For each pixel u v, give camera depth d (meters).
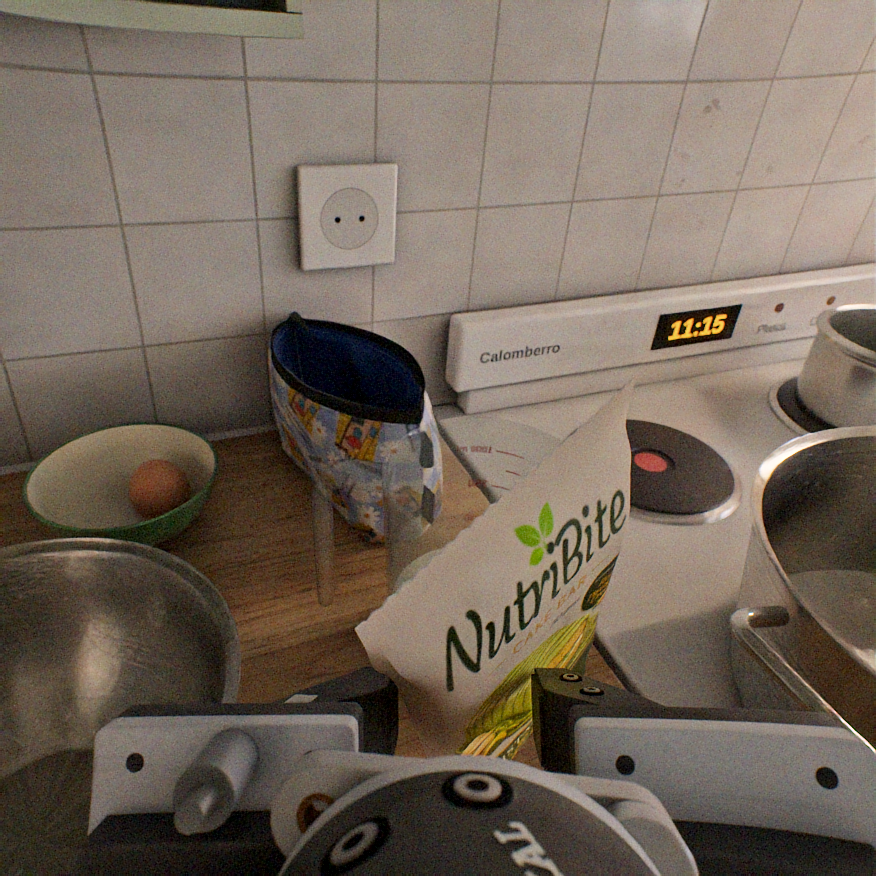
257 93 0.514
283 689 0.426
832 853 0.105
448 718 0.156
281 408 0.557
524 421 0.703
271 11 0.318
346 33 0.517
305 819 0.097
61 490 0.531
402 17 0.526
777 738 0.110
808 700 0.301
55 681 0.394
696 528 0.578
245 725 0.115
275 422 0.663
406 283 0.640
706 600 0.510
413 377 0.539
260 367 0.627
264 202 0.555
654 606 0.502
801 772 0.110
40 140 0.481
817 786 0.109
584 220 0.679
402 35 0.532
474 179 0.613
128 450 0.569
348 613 0.478
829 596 0.503
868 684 0.317
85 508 0.537
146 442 0.571
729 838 0.106
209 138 0.518
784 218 0.777
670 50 0.623
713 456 0.655
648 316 0.723
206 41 0.487
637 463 0.641
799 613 0.348
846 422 0.688
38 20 0.452
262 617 0.472
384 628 0.127
